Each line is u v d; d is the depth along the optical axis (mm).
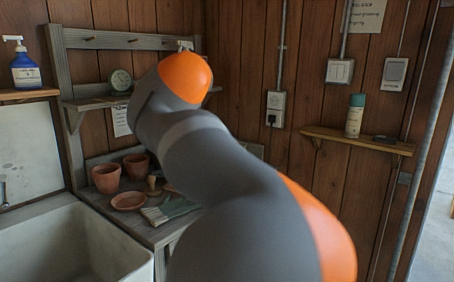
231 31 1439
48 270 1007
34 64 881
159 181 1174
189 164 410
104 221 944
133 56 1236
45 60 972
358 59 1093
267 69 1358
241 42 1422
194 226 317
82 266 1107
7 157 940
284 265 267
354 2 1053
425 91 981
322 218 331
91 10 1061
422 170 965
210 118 468
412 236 1122
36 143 1000
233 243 274
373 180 1166
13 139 942
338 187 1272
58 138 1061
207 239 287
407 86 1011
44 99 996
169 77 552
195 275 269
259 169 387
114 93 1081
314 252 287
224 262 264
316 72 1210
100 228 976
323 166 1294
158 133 473
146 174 1186
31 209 989
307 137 1310
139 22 1224
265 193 345
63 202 1037
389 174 1121
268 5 1276
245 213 304
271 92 1331
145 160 1143
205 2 1501
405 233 1049
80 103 940
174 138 435
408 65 994
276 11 1259
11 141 939
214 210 327
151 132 497
